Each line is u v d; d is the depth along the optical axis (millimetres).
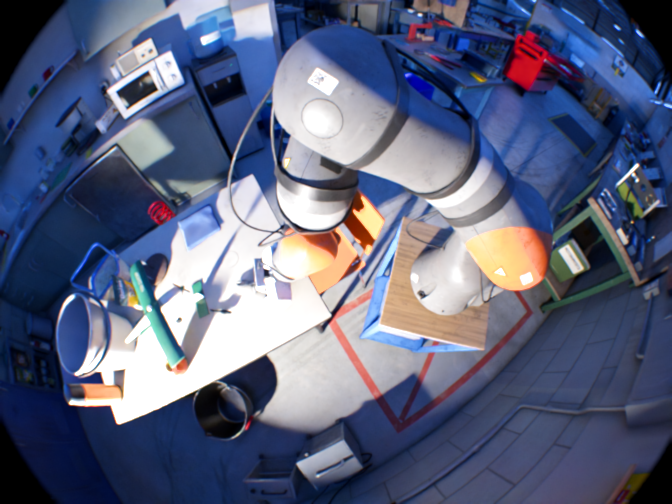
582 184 2035
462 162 248
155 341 666
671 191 451
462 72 1337
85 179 938
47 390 763
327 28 169
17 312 787
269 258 705
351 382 1290
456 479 638
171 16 799
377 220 818
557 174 2049
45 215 818
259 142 1929
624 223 681
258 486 775
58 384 963
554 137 2384
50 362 1017
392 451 1116
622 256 679
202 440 1096
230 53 1141
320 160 320
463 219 320
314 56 151
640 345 360
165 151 1277
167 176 1440
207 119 1291
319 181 326
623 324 576
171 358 504
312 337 1393
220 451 1078
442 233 808
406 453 1073
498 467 554
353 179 360
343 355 1353
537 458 452
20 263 734
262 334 695
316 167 321
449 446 906
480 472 593
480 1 3719
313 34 161
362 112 173
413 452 1044
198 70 1104
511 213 287
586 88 3141
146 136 1098
